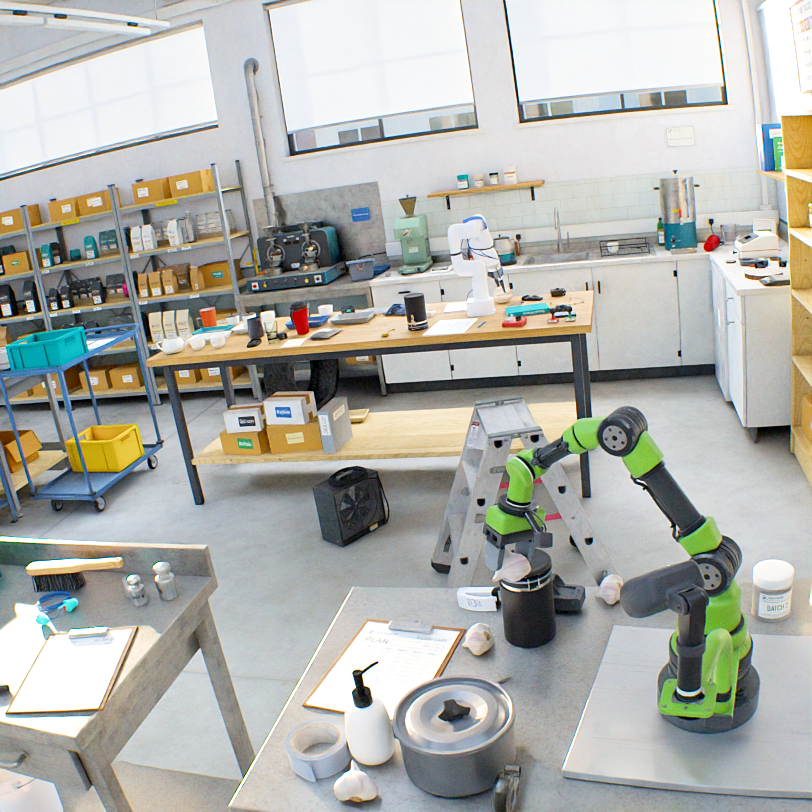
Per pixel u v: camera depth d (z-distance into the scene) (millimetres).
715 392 5233
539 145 5867
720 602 1173
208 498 4746
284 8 6034
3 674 1586
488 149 5970
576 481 4260
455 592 1795
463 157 6036
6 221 6760
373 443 4429
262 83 6211
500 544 1357
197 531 4319
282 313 6831
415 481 4574
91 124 6767
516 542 1376
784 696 1242
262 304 6205
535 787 1186
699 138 5553
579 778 1183
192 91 6447
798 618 1470
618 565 3385
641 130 5643
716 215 5652
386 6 5850
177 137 6536
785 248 5097
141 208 6322
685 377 5617
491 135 5929
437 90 5983
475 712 1239
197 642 1957
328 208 6421
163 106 6552
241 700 2844
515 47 5733
